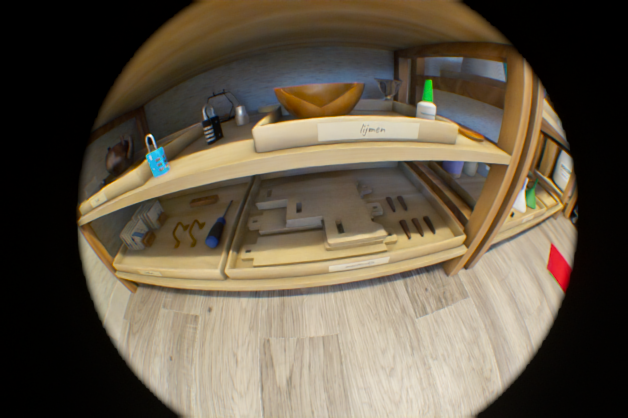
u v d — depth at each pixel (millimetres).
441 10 101
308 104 221
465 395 172
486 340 267
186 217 508
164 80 292
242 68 492
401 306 404
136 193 167
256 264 354
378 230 378
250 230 449
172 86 419
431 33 214
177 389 185
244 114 351
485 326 299
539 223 532
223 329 363
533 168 844
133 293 381
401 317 381
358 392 251
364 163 661
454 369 242
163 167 188
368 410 212
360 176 628
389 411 202
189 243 417
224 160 187
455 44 216
